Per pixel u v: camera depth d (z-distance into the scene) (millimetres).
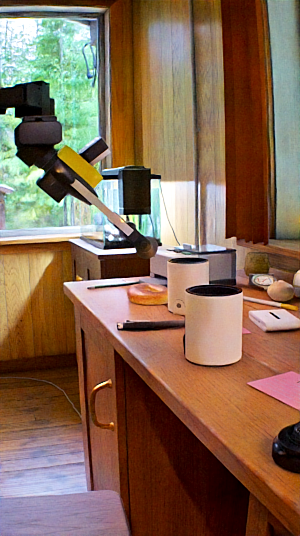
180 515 1093
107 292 1218
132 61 2731
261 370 680
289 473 420
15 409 2301
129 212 2146
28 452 1900
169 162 2342
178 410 602
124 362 994
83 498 856
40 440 2003
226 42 1526
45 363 2835
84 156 873
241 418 538
